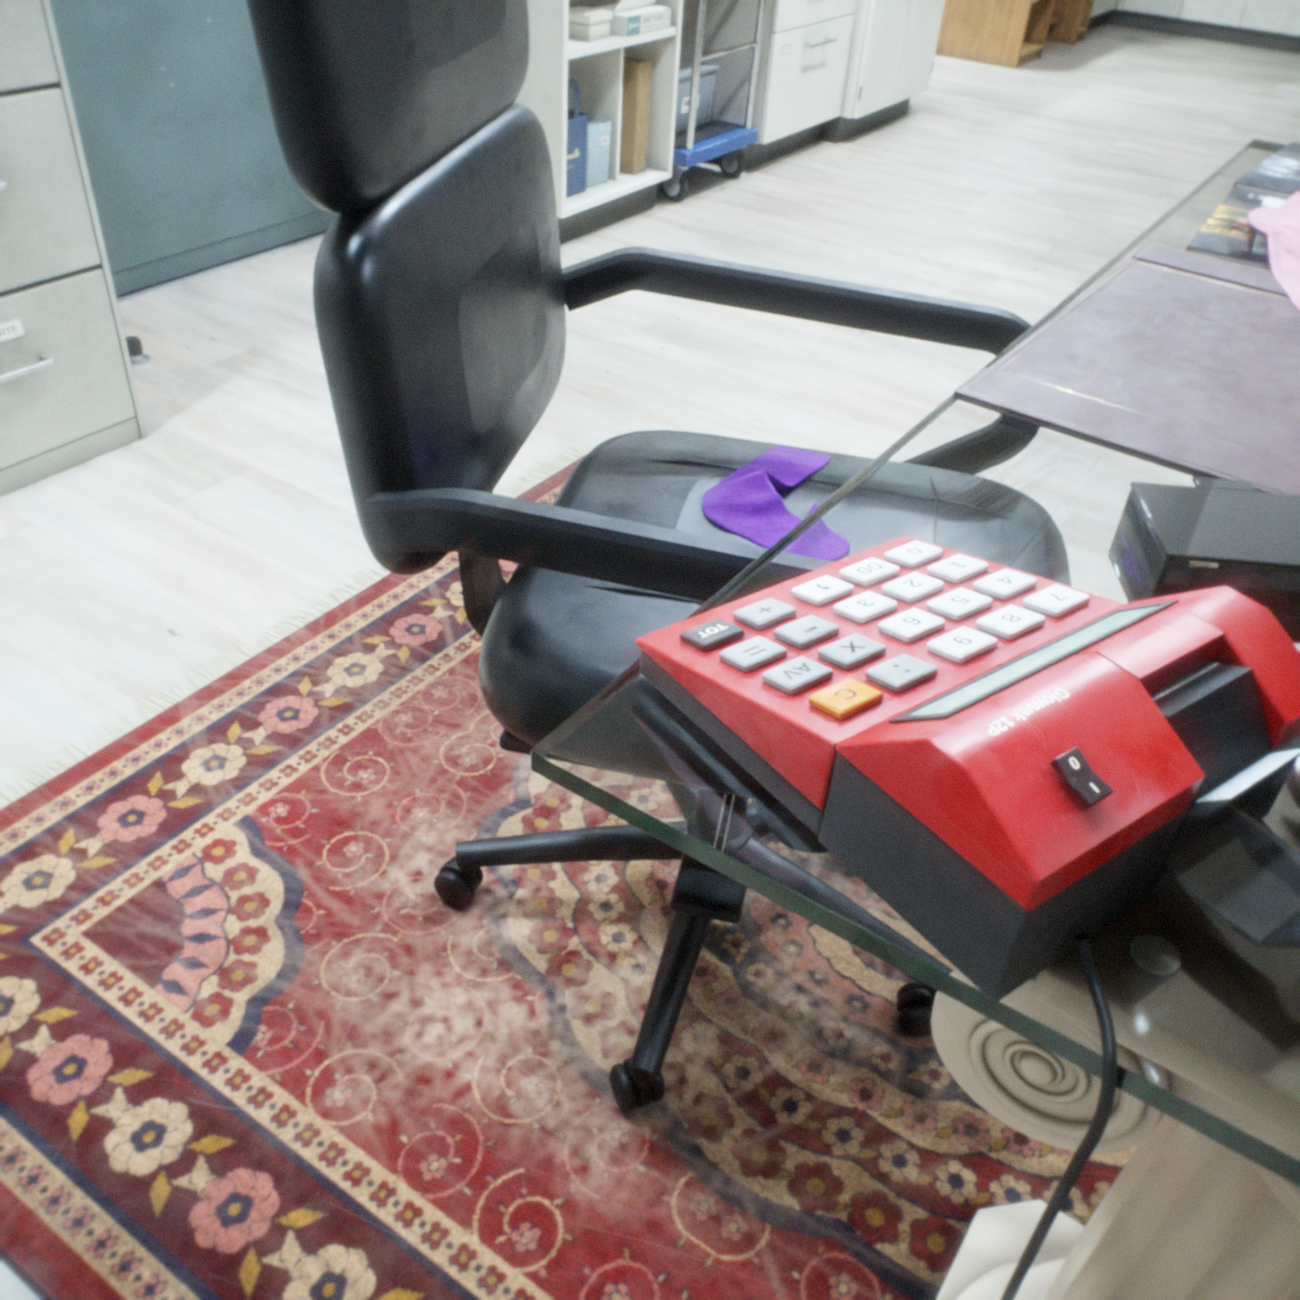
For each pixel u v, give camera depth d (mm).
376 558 987
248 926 1425
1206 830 532
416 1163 1202
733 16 3887
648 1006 1250
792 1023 1359
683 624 639
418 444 945
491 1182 1190
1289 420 941
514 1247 1141
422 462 955
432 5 887
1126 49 6382
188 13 2786
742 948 1440
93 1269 1104
